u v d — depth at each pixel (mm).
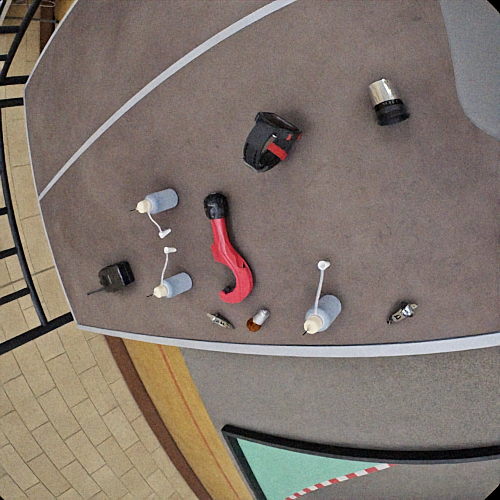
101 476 1973
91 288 808
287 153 375
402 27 241
